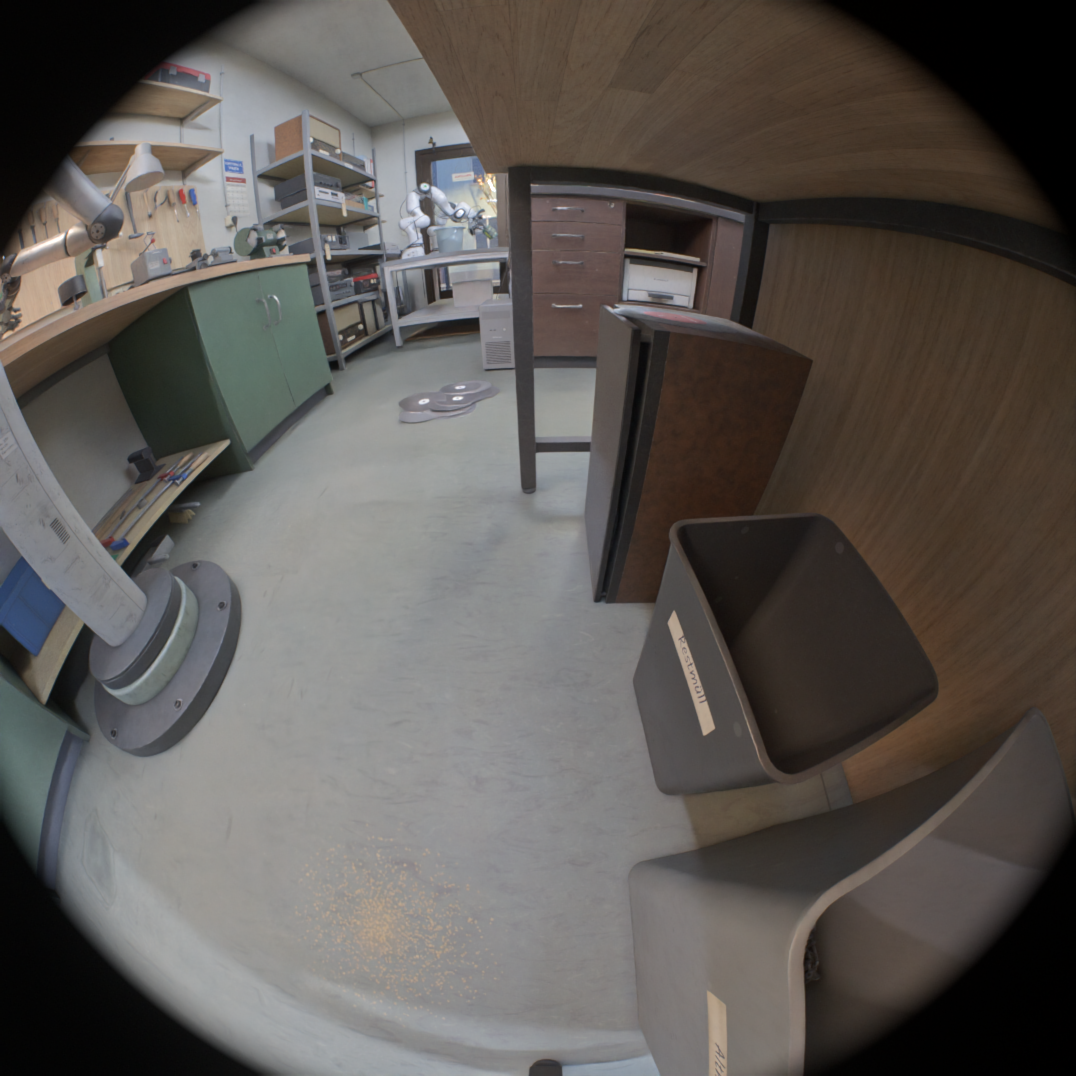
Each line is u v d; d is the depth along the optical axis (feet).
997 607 0.523
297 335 3.939
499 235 9.873
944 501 0.790
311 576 2.245
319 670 1.715
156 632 1.286
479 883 0.988
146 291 1.265
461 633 1.952
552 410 4.217
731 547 1.172
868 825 0.367
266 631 1.872
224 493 3.145
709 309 4.649
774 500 2.053
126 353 1.929
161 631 1.324
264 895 0.723
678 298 4.775
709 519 1.086
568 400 4.475
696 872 0.586
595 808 1.251
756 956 0.184
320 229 5.920
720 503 1.529
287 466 3.473
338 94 3.292
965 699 0.591
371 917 0.795
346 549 2.452
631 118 0.620
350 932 0.713
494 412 4.198
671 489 1.484
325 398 5.208
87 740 0.837
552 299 4.640
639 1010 0.464
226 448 3.197
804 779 0.485
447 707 1.620
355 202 5.434
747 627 1.584
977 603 0.619
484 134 0.784
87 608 0.897
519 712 1.612
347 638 1.890
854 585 0.958
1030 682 0.316
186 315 1.966
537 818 1.224
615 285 4.470
